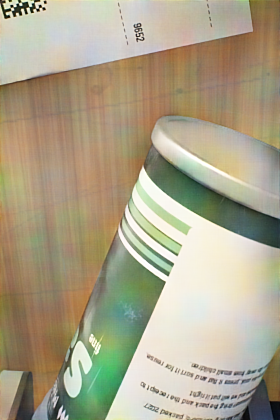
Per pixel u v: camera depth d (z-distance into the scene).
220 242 0.133
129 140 0.264
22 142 0.263
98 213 0.279
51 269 0.292
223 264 0.134
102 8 0.239
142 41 0.245
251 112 0.261
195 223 0.134
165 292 0.139
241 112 0.261
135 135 0.264
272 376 0.326
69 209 0.278
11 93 0.253
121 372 0.146
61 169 0.269
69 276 0.294
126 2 0.239
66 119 0.259
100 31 0.243
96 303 0.153
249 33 0.246
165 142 0.138
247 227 0.132
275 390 0.331
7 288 0.295
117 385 0.147
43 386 0.323
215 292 0.136
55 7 0.238
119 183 0.273
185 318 0.139
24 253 0.287
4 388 0.166
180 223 0.136
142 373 0.144
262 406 0.162
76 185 0.273
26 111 0.257
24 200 0.275
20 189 0.273
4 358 0.314
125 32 0.244
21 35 0.243
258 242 0.133
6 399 0.162
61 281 0.295
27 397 0.171
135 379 0.145
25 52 0.246
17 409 0.159
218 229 0.133
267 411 0.161
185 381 0.143
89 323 0.154
